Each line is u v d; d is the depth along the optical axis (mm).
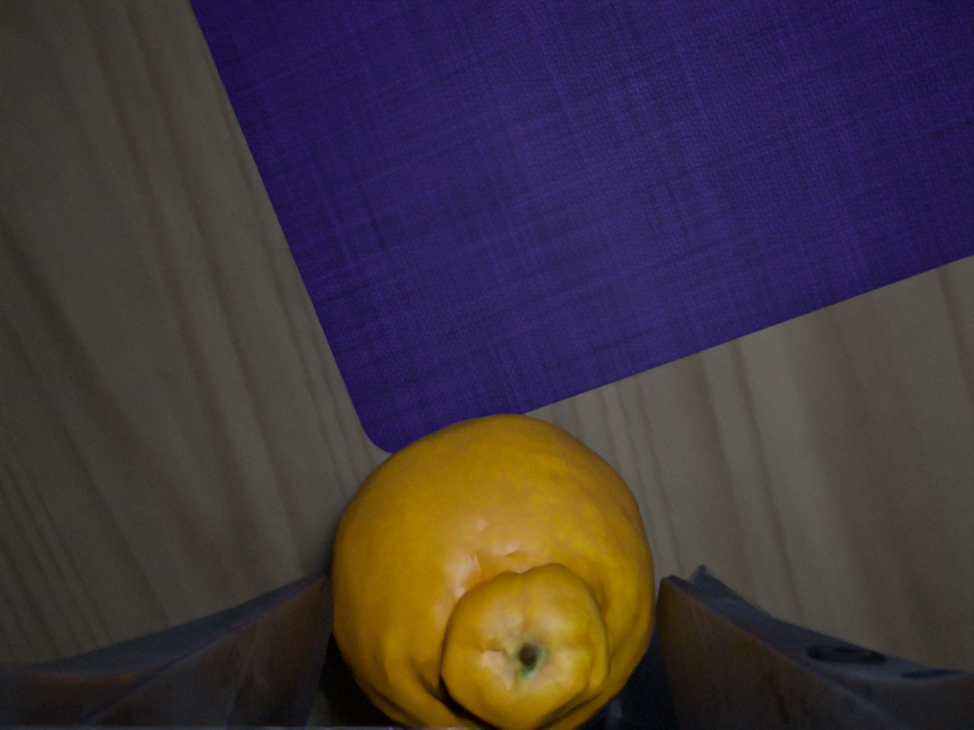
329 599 143
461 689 116
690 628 122
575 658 114
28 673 57
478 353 304
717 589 299
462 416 309
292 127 300
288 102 299
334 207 303
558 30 282
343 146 298
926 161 272
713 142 281
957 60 266
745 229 284
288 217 306
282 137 301
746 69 275
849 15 268
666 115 281
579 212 291
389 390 311
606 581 132
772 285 285
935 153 271
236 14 296
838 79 272
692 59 277
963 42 265
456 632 118
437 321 304
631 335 295
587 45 281
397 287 304
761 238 283
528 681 114
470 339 303
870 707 68
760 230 283
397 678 129
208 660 87
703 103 279
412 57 290
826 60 271
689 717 124
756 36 273
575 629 116
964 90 267
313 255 307
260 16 295
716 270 287
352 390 313
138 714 72
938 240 276
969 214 273
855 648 85
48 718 60
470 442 148
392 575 132
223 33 298
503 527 131
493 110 289
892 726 64
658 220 287
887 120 272
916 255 277
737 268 286
